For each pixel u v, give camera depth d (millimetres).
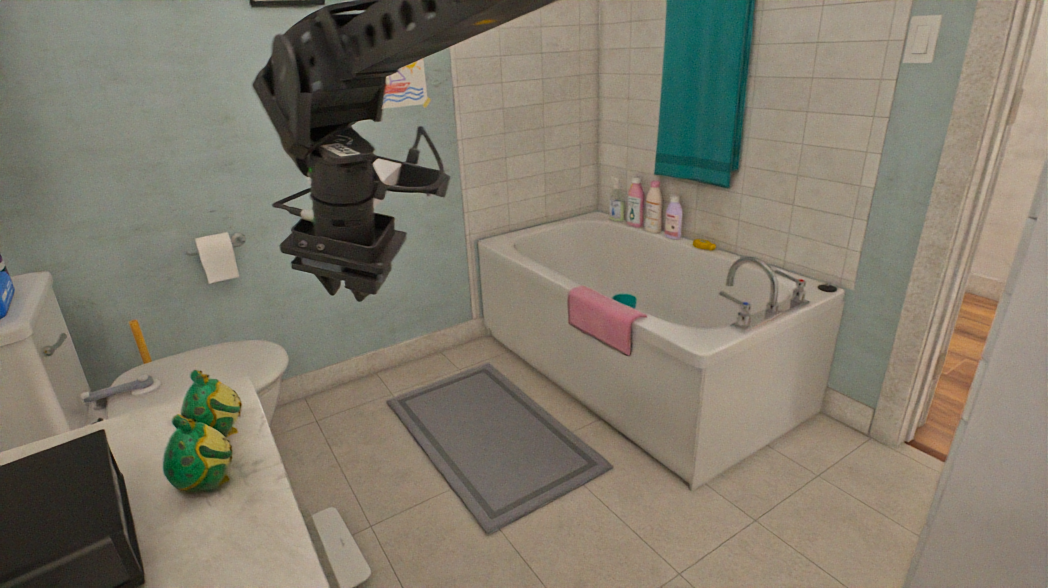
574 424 1962
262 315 2035
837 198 1715
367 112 485
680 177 2102
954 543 1053
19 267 1613
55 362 1275
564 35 2317
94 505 431
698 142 2012
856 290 1746
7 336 1102
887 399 1733
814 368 1811
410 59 367
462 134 2217
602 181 2640
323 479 1776
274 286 2025
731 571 1387
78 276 1698
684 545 1467
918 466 1675
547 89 2357
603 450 1829
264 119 1833
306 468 1827
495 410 2052
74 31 1513
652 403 1677
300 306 2100
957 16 1353
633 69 2294
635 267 2473
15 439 1175
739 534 1489
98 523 413
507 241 2369
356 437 1962
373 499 1684
